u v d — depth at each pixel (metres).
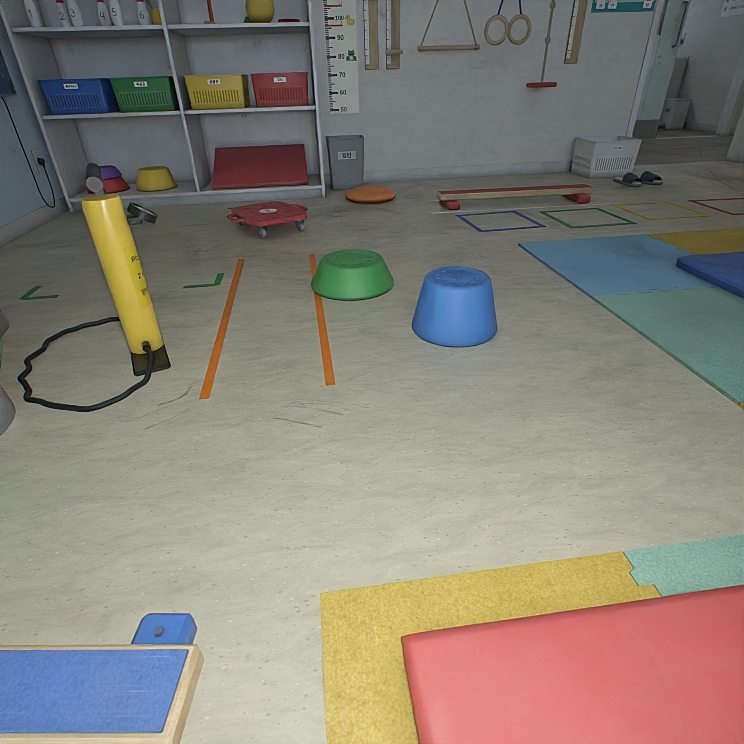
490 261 1.872
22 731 0.472
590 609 0.590
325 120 3.172
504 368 1.180
